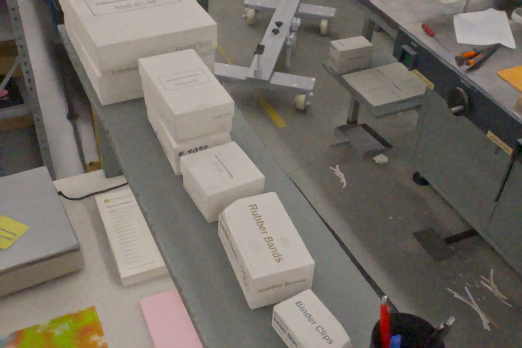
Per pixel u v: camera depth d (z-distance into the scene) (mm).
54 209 1477
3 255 1364
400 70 3123
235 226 892
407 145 3374
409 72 3113
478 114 2162
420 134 2977
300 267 842
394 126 3499
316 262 934
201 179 967
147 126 1163
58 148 3197
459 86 2214
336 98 3679
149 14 1215
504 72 2211
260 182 982
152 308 1381
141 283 1442
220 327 839
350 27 4353
